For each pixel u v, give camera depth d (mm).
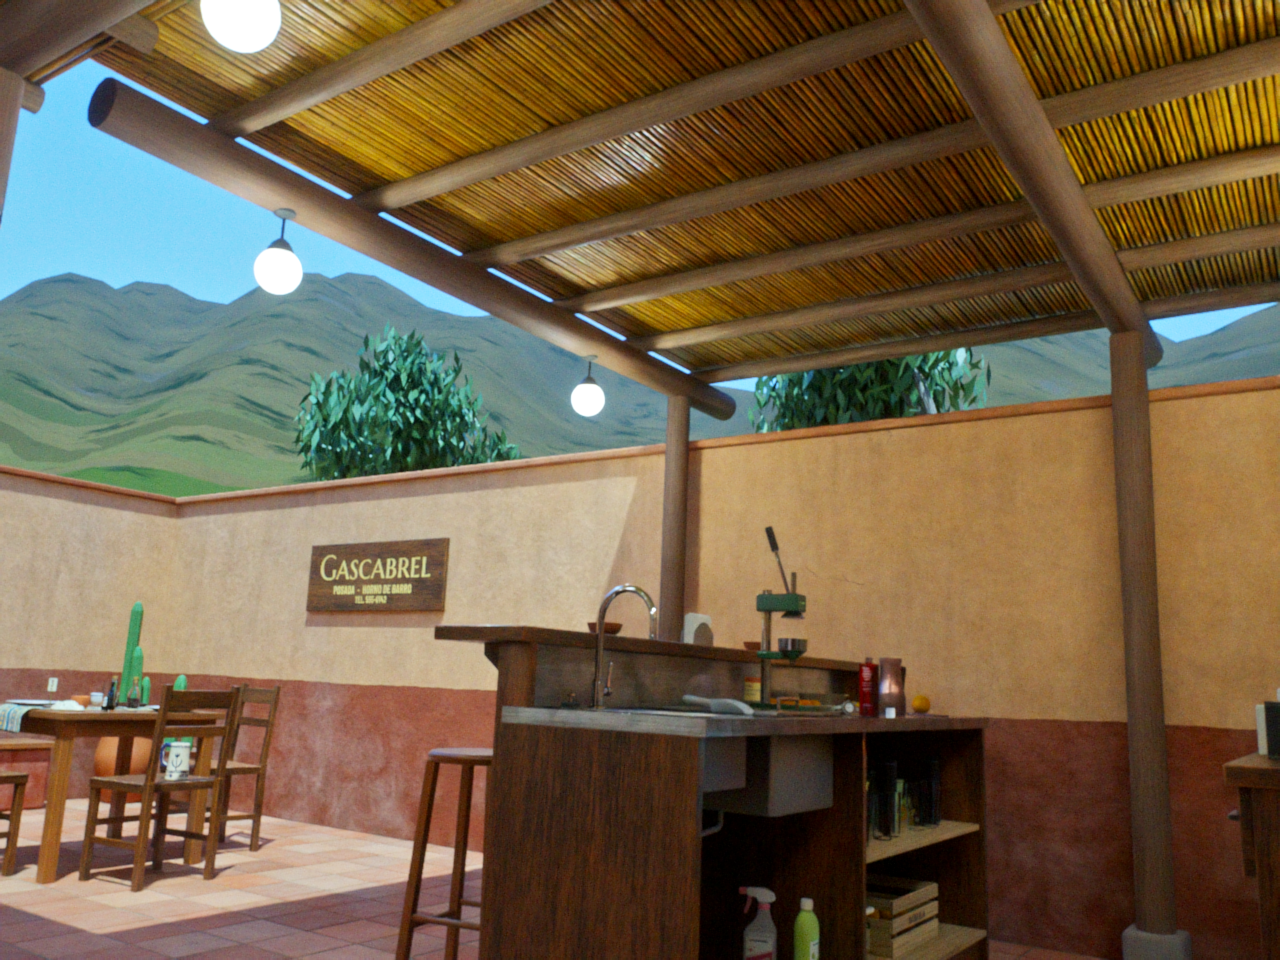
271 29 2110
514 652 2611
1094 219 3459
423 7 2797
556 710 2505
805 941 2912
